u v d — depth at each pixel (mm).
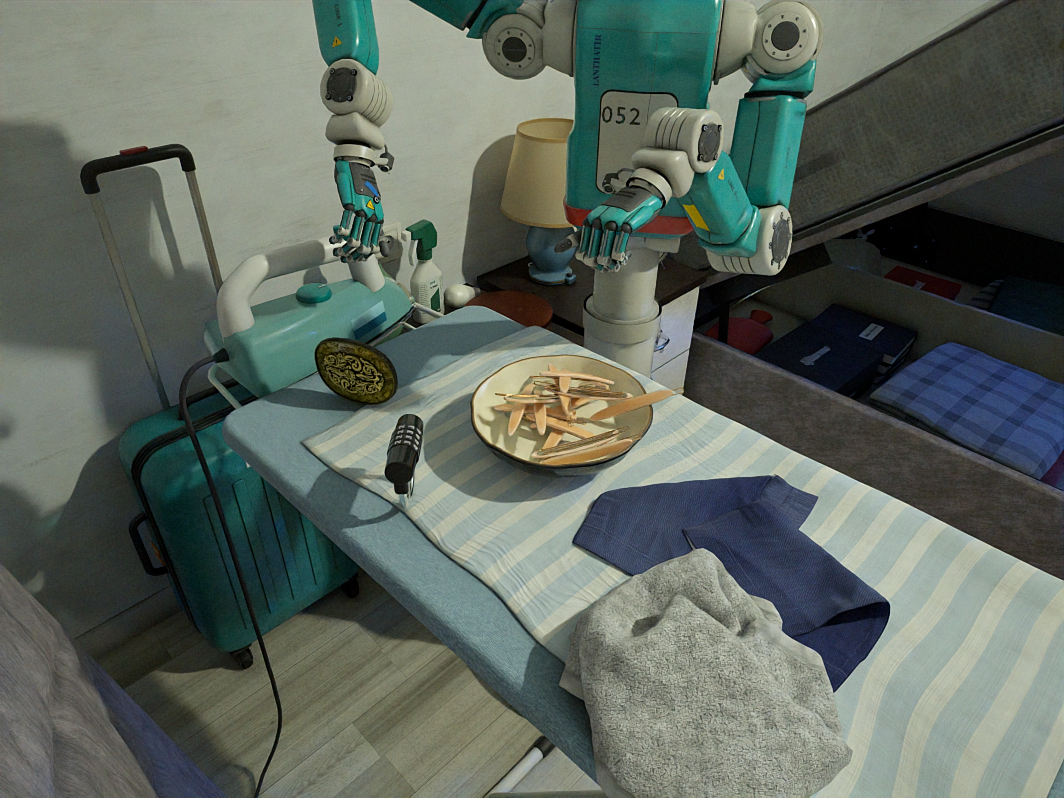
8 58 1026
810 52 802
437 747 1385
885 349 2254
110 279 1247
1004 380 2001
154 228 1263
